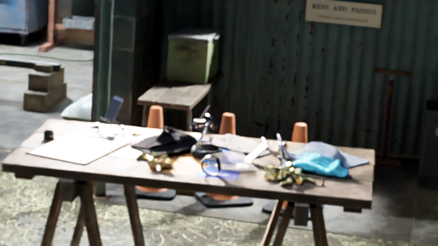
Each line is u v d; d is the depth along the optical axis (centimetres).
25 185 583.1
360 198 342.1
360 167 374.4
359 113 678.3
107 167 355.8
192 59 639.3
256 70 683.6
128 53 643.0
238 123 695.1
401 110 671.6
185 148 376.4
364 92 674.1
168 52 641.8
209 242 521.4
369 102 674.3
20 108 734.1
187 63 640.5
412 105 670.4
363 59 669.6
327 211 573.6
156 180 348.0
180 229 535.6
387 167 657.6
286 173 352.5
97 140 383.1
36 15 935.1
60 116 721.2
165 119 704.0
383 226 556.5
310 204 349.6
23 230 519.3
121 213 551.8
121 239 517.3
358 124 680.1
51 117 717.3
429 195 610.3
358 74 671.1
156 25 688.4
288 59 678.7
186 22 685.5
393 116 673.6
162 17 686.4
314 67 677.1
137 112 668.2
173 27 688.2
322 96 680.1
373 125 677.9
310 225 551.4
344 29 667.6
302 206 342.1
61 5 959.2
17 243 502.8
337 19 664.6
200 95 616.4
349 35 666.5
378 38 664.9
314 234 348.4
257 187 346.2
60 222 533.3
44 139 381.7
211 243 520.3
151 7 670.9
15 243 502.6
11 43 941.8
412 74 665.8
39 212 544.7
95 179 350.4
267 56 681.1
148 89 687.1
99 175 349.9
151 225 538.2
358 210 343.9
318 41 672.5
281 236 349.4
